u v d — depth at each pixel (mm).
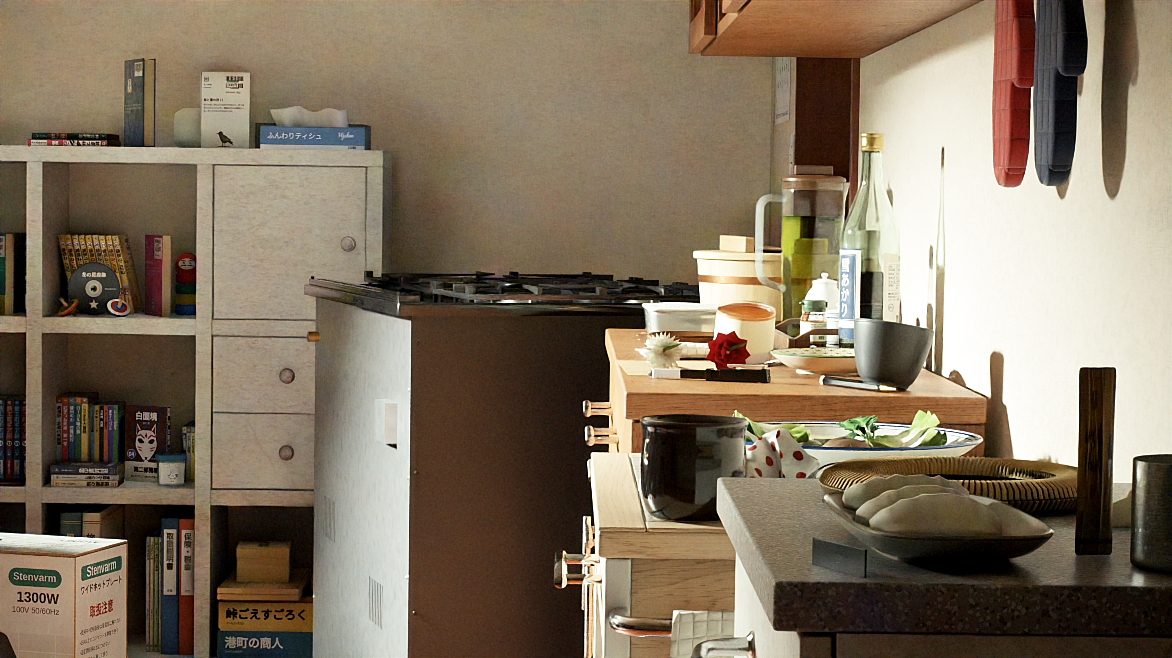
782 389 2792
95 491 5586
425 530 4286
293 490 5593
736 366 2892
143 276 5858
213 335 5599
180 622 5640
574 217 5867
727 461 2090
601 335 4355
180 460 5618
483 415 4304
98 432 5762
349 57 5847
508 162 5861
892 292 3197
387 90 5851
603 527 2060
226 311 5569
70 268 5725
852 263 3195
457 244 5870
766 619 1604
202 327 5568
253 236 5561
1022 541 1415
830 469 1760
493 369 4305
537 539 4342
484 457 4308
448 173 5861
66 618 4588
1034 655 1379
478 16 5843
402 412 4327
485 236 5869
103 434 5769
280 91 5851
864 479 1705
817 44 3706
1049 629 1378
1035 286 2558
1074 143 2181
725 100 5855
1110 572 1428
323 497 5036
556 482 4347
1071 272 2376
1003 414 2733
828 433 2629
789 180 3697
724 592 2089
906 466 1819
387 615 4446
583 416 4354
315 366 5120
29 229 5556
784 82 5527
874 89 3929
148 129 5568
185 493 5587
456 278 5188
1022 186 2639
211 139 5698
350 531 4769
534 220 5867
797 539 1549
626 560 2065
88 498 5587
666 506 2094
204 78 5691
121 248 5731
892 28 3346
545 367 4330
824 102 5145
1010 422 2690
